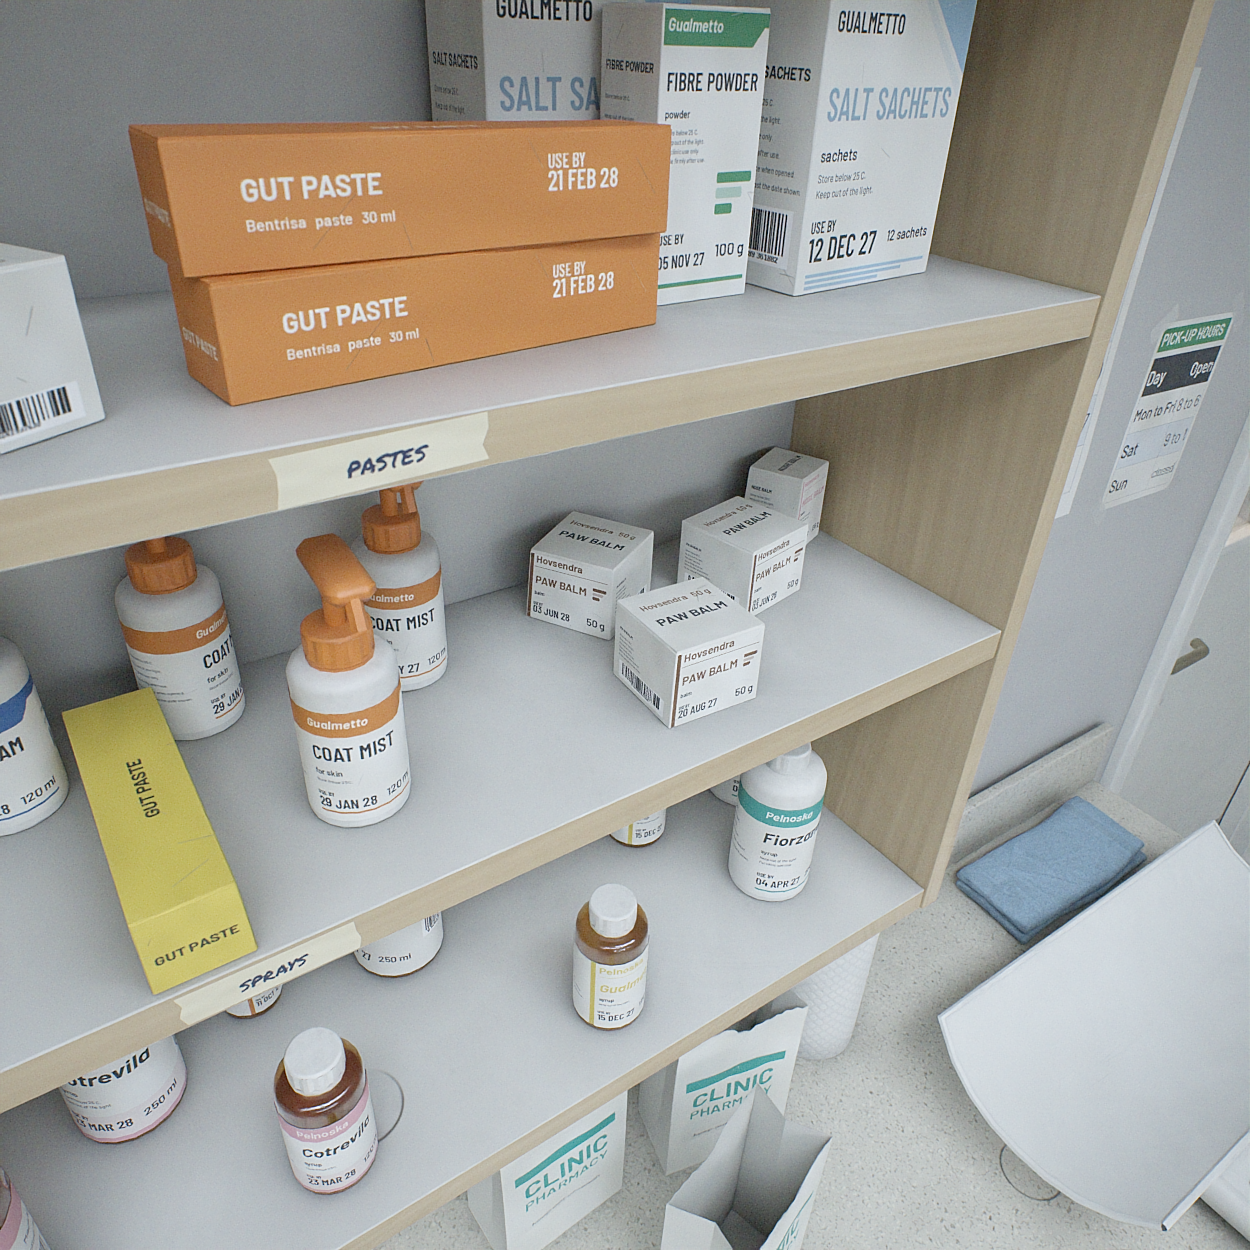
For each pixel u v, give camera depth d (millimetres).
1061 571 1102
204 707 485
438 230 335
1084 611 1187
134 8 388
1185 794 2106
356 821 441
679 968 671
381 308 334
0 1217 425
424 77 462
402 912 418
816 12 414
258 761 481
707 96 412
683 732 513
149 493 275
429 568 505
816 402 695
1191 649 1694
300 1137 502
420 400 328
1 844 428
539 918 704
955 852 1251
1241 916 1123
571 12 417
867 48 432
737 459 705
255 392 318
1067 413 536
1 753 412
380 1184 541
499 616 606
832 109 435
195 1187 536
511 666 560
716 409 384
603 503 651
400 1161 552
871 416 656
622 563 571
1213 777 2171
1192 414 1102
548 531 635
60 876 414
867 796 769
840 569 675
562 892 726
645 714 526
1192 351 1033
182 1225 519
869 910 722
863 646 592
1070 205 503
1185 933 1092
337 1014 631
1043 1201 905
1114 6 459
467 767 483
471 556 609
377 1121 571
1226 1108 893
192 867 370
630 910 587
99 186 409
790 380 400
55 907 400
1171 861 1136
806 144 440
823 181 451
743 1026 956
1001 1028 961
